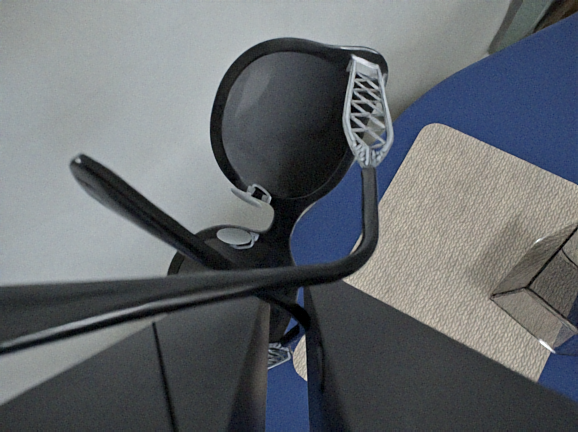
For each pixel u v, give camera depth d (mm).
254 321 65
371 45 457
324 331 60
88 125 236
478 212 394
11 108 193
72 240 296
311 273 53
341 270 55
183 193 370
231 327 62
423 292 379
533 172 398
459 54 796
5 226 240
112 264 361
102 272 358
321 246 408
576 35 439
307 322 85
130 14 207
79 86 214
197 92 289
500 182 399
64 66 200
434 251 388
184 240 66
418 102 441
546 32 444
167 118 284
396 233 398
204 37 258
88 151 250
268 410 371
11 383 368
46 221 263
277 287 51
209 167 374
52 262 296
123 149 272
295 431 363
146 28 221
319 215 417
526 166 400
